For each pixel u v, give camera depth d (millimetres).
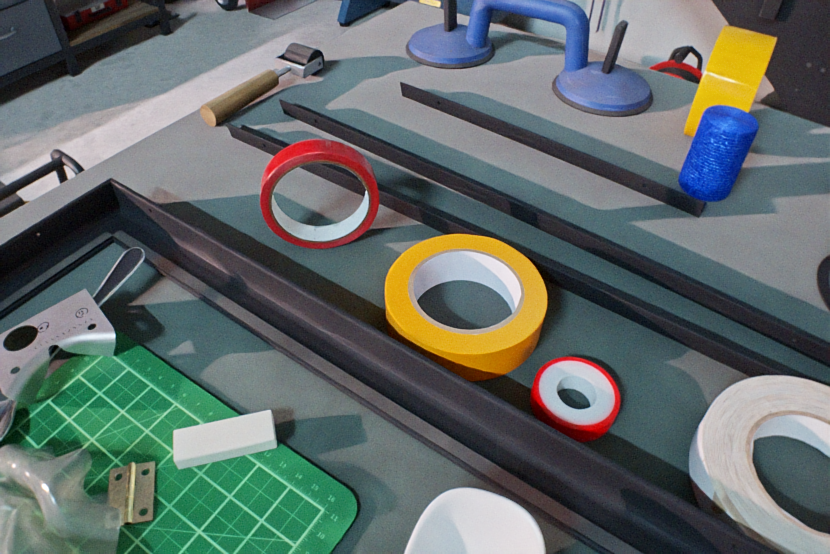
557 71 714
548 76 704
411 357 370
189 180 565
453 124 627
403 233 502
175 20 3076
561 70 689
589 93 641
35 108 2433
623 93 635
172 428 369
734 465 318
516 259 433
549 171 563
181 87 2515
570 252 481
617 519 320
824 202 524
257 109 660
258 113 653
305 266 476
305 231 488
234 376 401
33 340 421
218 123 634
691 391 382
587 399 381
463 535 297
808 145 593
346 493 337
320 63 704
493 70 717
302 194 545
